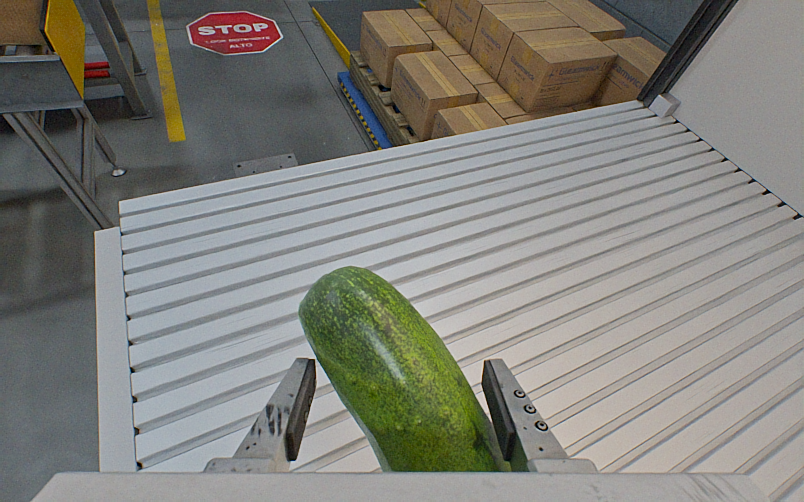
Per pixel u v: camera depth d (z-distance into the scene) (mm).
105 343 431
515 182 677
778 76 702
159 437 381
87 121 1382
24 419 1058
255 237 539
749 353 528
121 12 2384
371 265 536
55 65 912
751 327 555
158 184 1610
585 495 69
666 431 461
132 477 71
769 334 566
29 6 886
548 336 504
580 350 498
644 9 1688
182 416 405
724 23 752
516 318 514
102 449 372
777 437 462
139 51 2161
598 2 1870
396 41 1719
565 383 469
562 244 604
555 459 95
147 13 2416
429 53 1693
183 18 2436
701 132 839
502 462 120
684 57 796
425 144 708
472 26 1664
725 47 761
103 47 1570
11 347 1162
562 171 713
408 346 119
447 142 720
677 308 558
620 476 72
